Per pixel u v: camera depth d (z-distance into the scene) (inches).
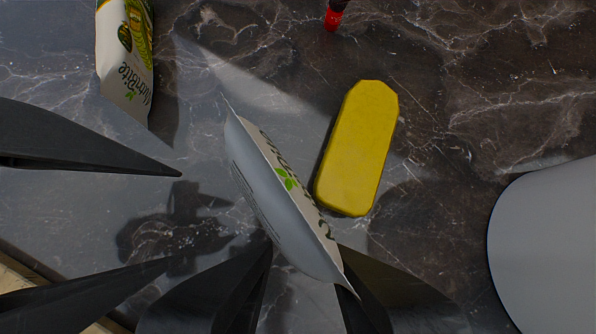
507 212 10.25
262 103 11.29
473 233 10.84
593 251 6.99
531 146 12.21
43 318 3.37
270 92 11.46
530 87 13.07
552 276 7.98
